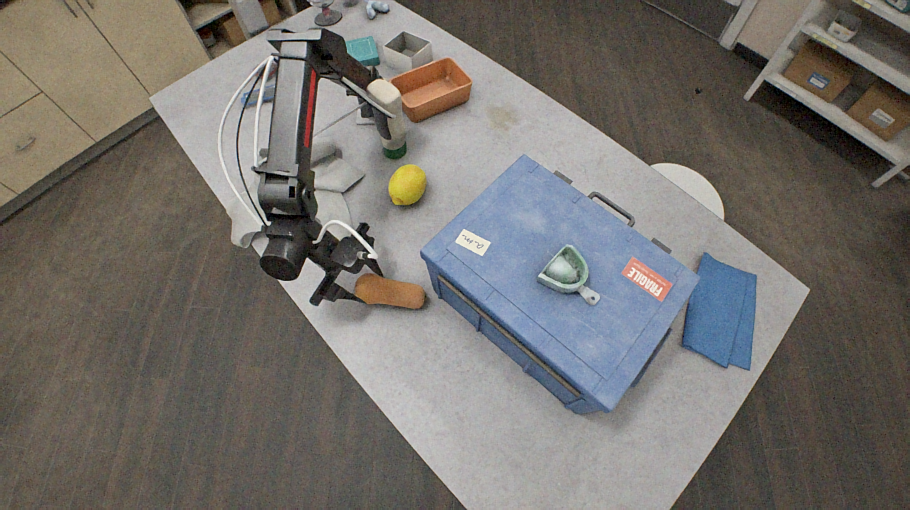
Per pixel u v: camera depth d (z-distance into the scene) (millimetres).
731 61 2378
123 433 1431
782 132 2096
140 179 2009
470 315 702
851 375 1479
